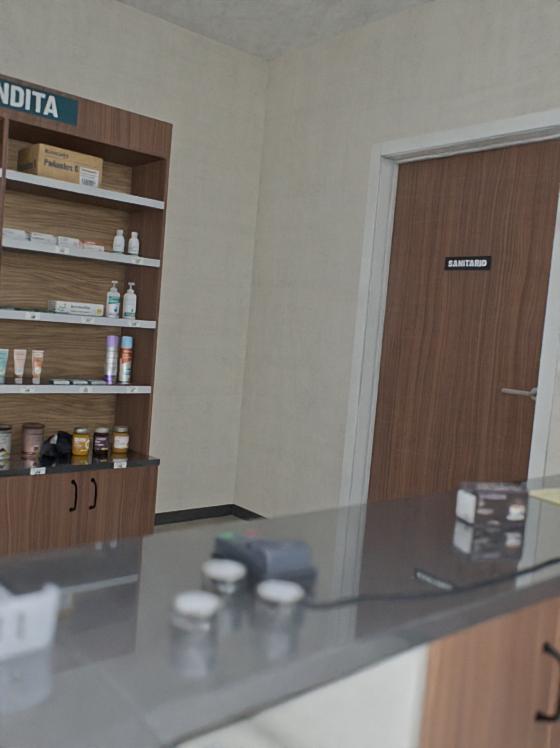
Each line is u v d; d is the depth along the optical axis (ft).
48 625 2.650
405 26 10.958
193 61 12.495
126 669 2.546
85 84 11.270
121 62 11.624
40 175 9.862
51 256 11.136
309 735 3.942
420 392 11.058
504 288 9.950
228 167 13.223
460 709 3.552
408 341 11.262
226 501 14.061
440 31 10.440
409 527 4.751
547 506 5.726
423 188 11.087
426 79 10.623
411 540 4.453
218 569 3.376
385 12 11.062
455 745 3.558
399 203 11.458
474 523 4.921
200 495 13.629
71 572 3.435
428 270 10.982
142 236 11.547
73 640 2.734
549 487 6.512
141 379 11.485
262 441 13.493
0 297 10.694
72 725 2.177
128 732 2.165
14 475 9.604
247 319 13.906
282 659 2.722
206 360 13.376
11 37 10.464
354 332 11.677
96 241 11.597
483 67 9.858
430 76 10.567
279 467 13.092
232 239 13.462
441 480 10.720
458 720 3.551
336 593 3.451
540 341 9.514
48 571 3.423
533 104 9.259
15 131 10.057
